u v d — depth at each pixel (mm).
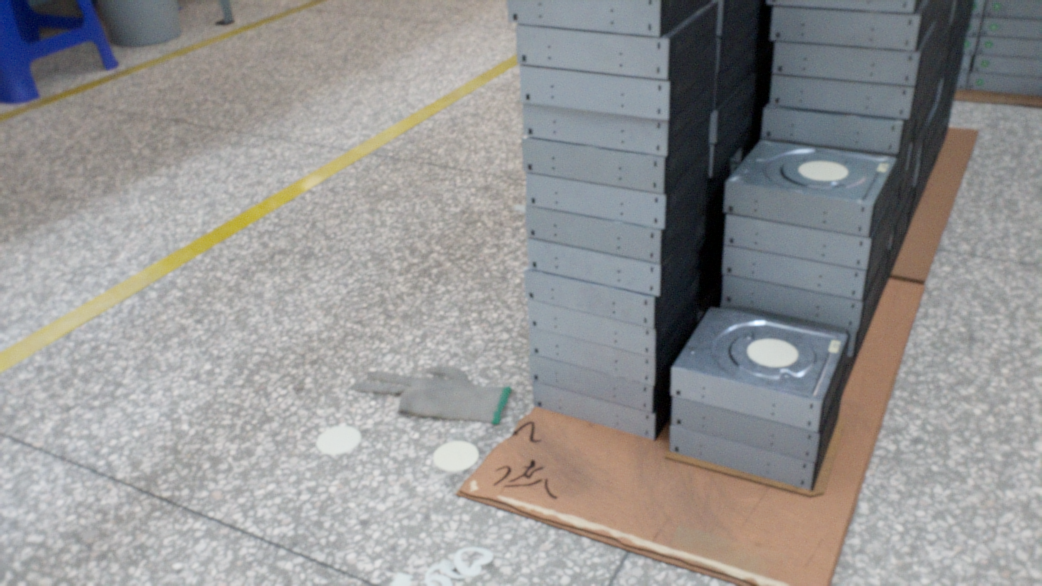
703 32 990
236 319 1490
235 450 1209
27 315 1534
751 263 1159
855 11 1113
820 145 1211
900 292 1446
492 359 1357
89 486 1164
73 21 2754
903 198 1385
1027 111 2086
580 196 1052
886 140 1160
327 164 2027
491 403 1254
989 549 1004
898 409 1213
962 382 1256
